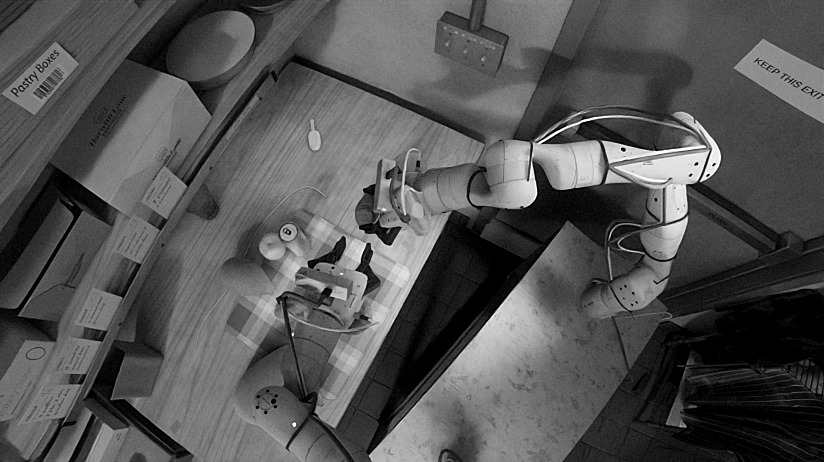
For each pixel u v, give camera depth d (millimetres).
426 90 1268
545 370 1161
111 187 609
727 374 1230
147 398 1049
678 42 776
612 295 1013
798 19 585
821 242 969
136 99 659
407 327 2019
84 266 683
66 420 618
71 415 627
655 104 978
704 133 586
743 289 1289
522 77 1013
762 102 764
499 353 1174
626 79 963
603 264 1254
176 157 738
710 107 875
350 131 1302
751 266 1275
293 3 885
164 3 499
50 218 571
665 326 1966
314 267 761
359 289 735
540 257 1256
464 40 932
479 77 1095
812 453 838
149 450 1004
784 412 980
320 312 681
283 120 1311
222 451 1020
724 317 1498
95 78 454
